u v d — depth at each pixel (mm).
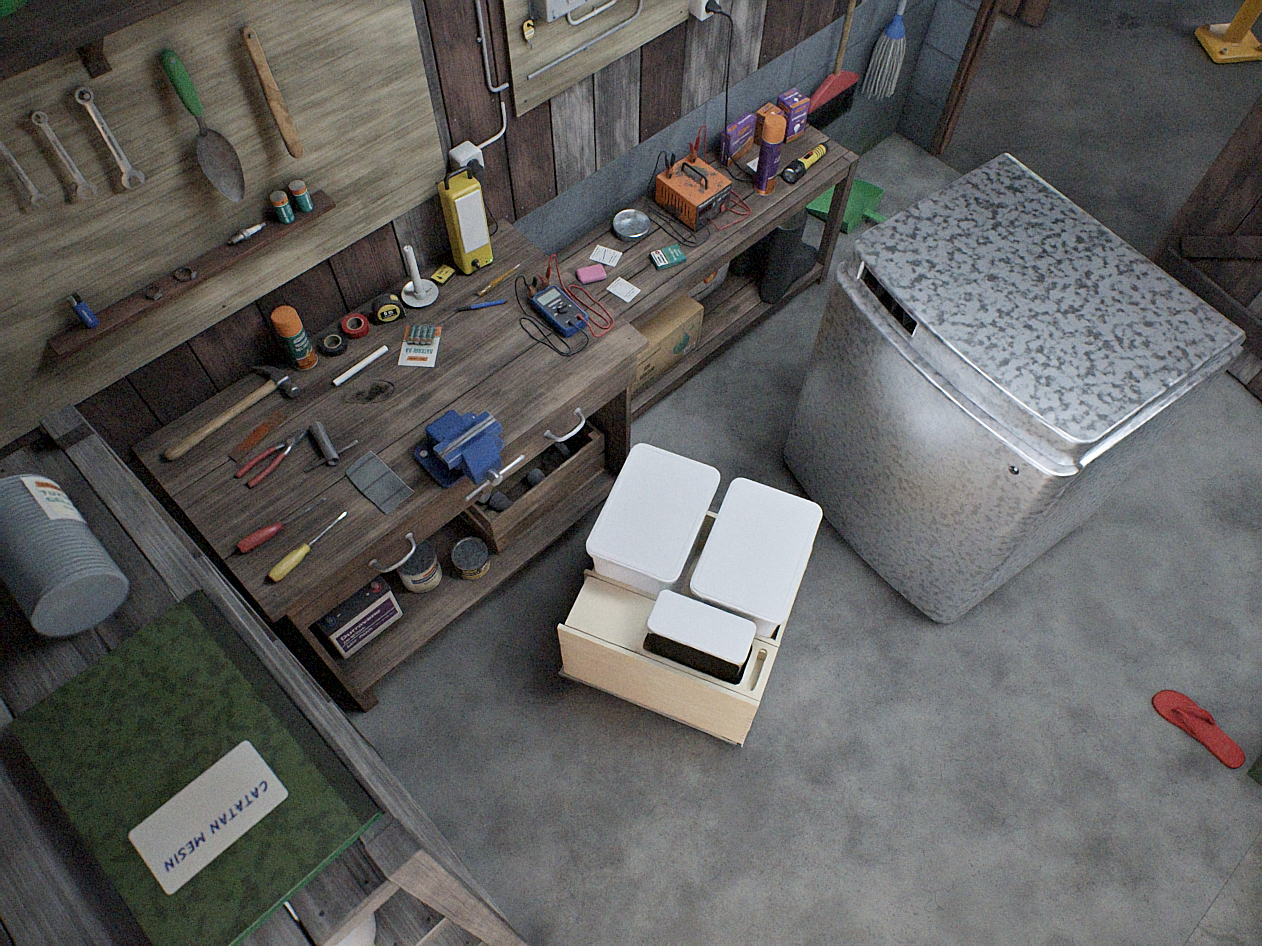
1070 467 2009
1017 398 1984
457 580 2648
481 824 2449
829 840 2449
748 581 2261
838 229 3213
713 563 2283
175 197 1743
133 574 1053
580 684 2645
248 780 925
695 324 3012
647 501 2366
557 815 2465
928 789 2521
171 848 892
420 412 2137
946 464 2236
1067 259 2190
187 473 2042
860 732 2595
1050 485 2031
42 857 903
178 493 2017
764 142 2704
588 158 2552
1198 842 2471
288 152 1851
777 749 2565
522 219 2521
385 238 2210
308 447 2083
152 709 959
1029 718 2627
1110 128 3898
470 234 2236
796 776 2530
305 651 2676
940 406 2133
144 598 1039
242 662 986
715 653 2171
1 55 1190
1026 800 2514
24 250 1611
